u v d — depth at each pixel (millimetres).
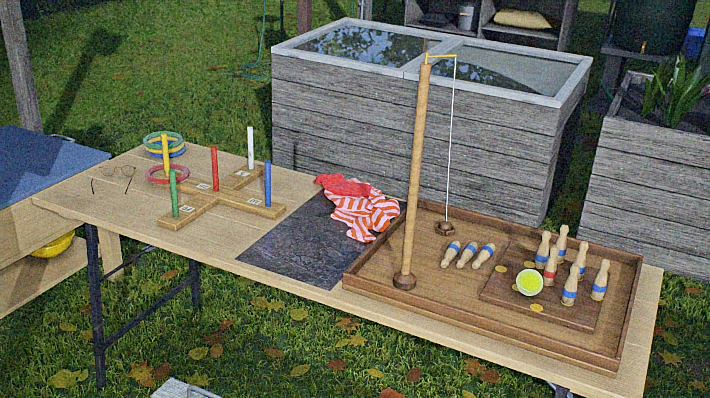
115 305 2874
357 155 3806
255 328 2759
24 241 2505
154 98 5077
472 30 5891
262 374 2547
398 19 7707
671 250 3228
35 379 2439
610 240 3342
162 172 2254
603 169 3216
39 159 2712
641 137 3079
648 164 3113
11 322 2729
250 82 5481
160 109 4885
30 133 2936
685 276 3246
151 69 5684
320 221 2056
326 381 2504
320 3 8355
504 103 3303
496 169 3462
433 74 3519
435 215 2090
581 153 4579
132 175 2264
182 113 4777
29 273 2809
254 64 5951
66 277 2823
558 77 3579
